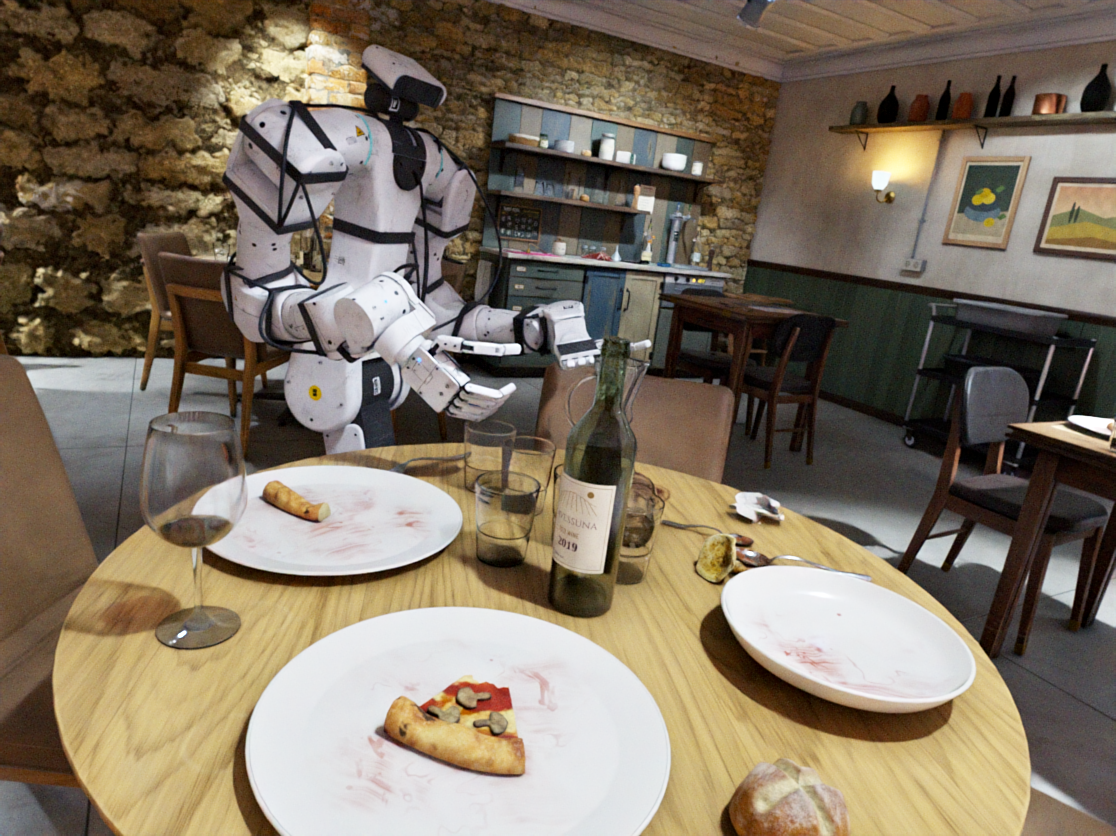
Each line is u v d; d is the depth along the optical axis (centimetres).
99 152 413.3
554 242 538.5
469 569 85.0
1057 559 312.1
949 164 490.9
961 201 483.3
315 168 107.2
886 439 485.8
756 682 69.9
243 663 63.3
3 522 109.2
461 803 50.3
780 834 48.0
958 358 441.2
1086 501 238.5
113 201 427.0
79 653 61.7
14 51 382.7
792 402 390.3
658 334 573.2
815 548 103.2
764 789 50.2
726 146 614.8
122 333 448.8
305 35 441.9
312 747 53.7
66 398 361.6
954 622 86.4
